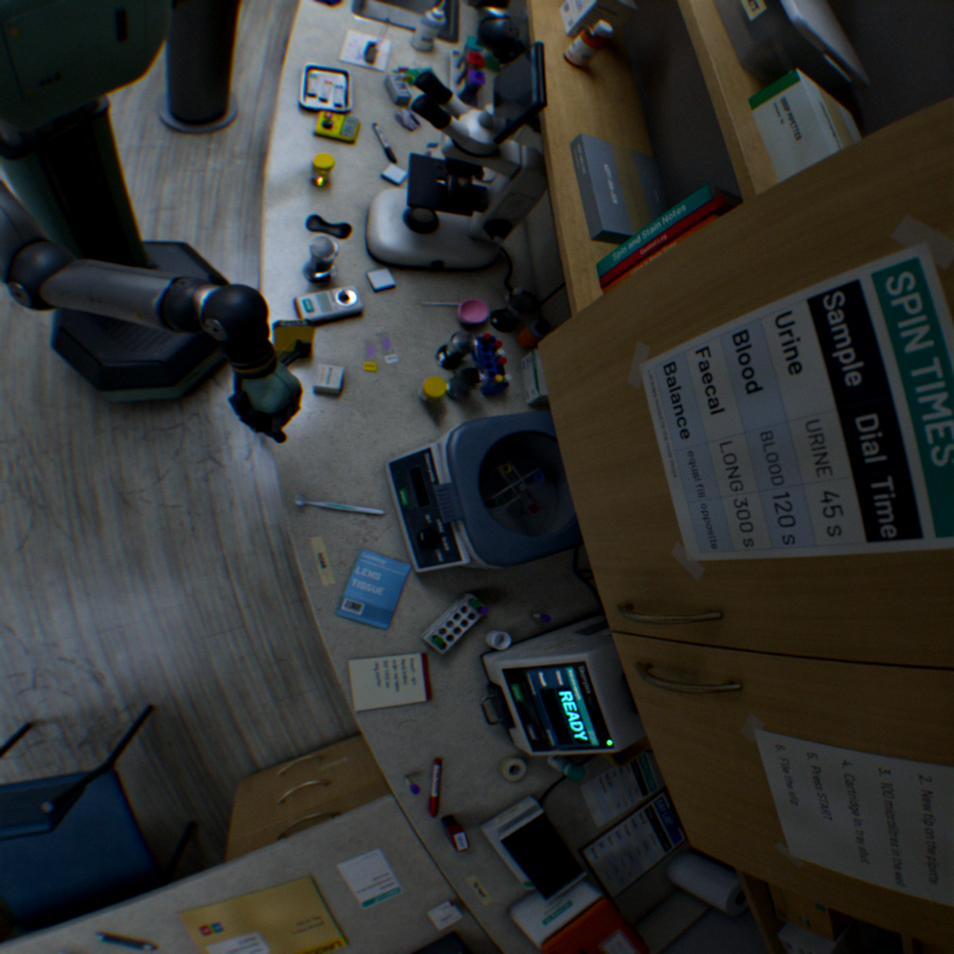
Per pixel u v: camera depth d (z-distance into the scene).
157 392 0.874
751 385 0.367
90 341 0.654
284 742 1.101
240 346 0.392
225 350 0.375
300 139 0.640
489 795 0.834
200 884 0.459
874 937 0.782
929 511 0.300
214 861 0.806
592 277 0.641
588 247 0.640
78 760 0.600
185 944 0.380
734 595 0.430
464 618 0.839
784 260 0.324
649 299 0.417
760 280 0.340
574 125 0.632
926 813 0.344
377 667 0.730
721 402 0.389
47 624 0.623
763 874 0.517
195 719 0.910
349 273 0.752
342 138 0.700
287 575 1.222
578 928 0.727
